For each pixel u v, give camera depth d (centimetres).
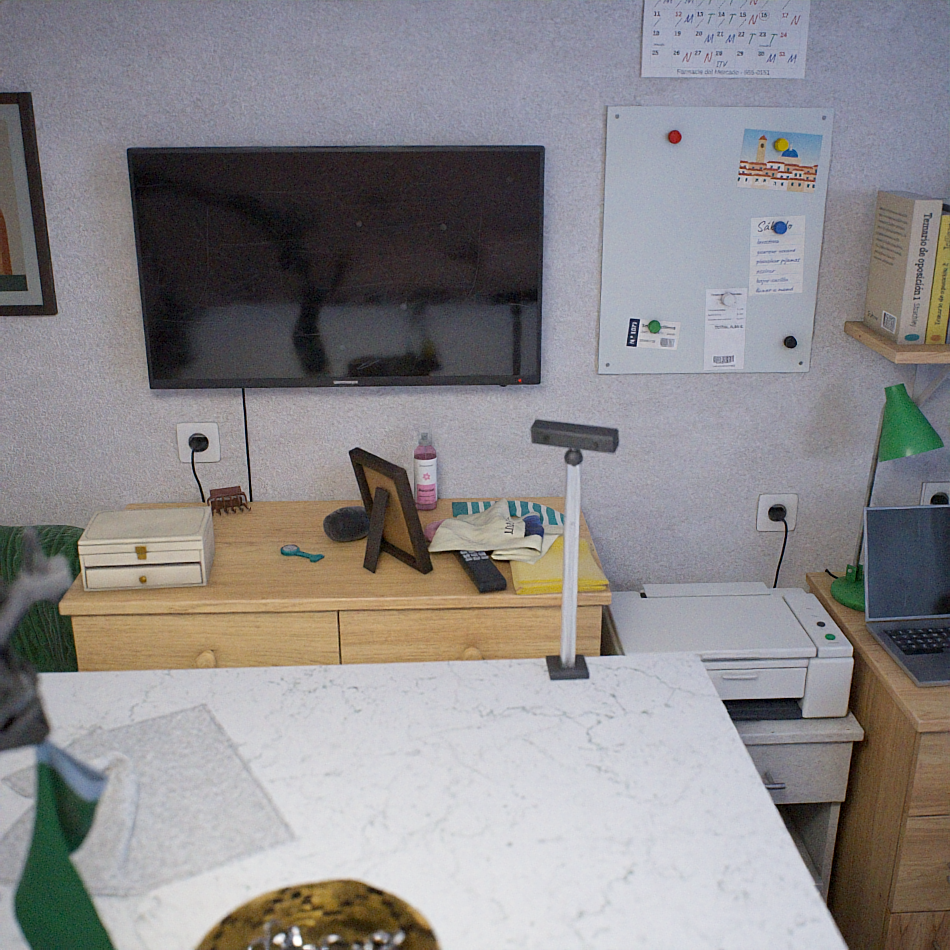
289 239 198.3
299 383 207.5
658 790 142.5
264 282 200.7
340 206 196.8
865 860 205.5
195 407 217.3
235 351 204.7
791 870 127.8
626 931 118.8
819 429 225.2
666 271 211.6
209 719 157.4
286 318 203.1
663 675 169.8
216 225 196.9
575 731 155.4
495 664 173.0
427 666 172.4
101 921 101.7
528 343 207.0
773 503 229.3
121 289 208.8
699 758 149.1
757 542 233.1
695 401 221.9
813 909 121.7
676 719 158.2
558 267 211.5
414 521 185.0
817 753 200.9
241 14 193.5
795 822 228.4
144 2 192.0
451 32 196.3
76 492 222.0
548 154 204.3
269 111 199.3
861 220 211.2
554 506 219.8
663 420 222.9
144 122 198.8
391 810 138.5
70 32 193.0
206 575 185.6
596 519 229.5
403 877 126.9
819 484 229.3
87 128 198.7
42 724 94.8
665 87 201.2
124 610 179.9
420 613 184.0
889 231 201.3
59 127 198.3
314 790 142.4
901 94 203.6
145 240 197.1
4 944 116.3
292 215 196.9
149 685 166.7
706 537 232.2
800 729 199.0
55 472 220.3
